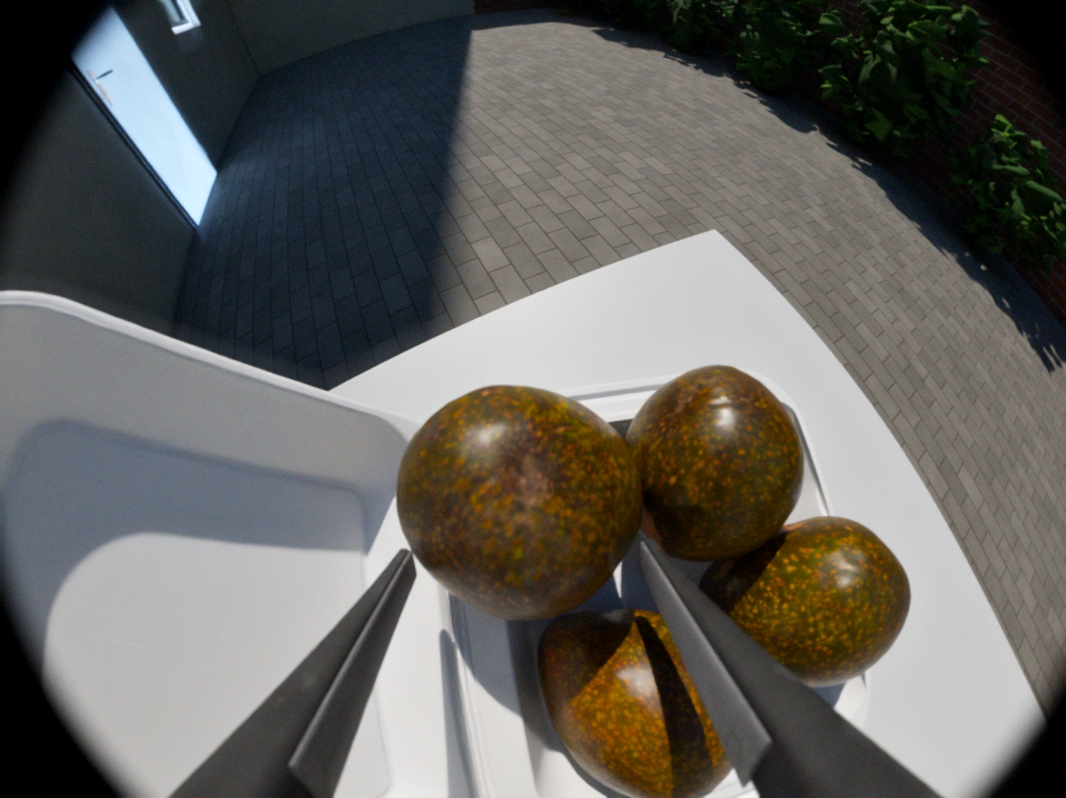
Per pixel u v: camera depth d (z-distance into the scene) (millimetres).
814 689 125
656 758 78
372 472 150
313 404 117
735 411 104
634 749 81
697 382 119
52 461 52
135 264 1024
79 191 698
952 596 153
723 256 279
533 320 243
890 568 84
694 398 115
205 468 96
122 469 70
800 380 227
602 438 94
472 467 78
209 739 58
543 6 4777
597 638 115
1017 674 117
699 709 86
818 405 219
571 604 84
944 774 98
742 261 277
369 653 63
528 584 74
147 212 1136
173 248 1343
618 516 86
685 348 236
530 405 91
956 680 126
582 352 232
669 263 271
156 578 69
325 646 57
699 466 102
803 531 113
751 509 98
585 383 223
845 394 223
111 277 866
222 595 85
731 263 275
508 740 106
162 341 73
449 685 111
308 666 50
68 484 55
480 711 112
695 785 74
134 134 1005
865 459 201
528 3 4633
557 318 244
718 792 92
